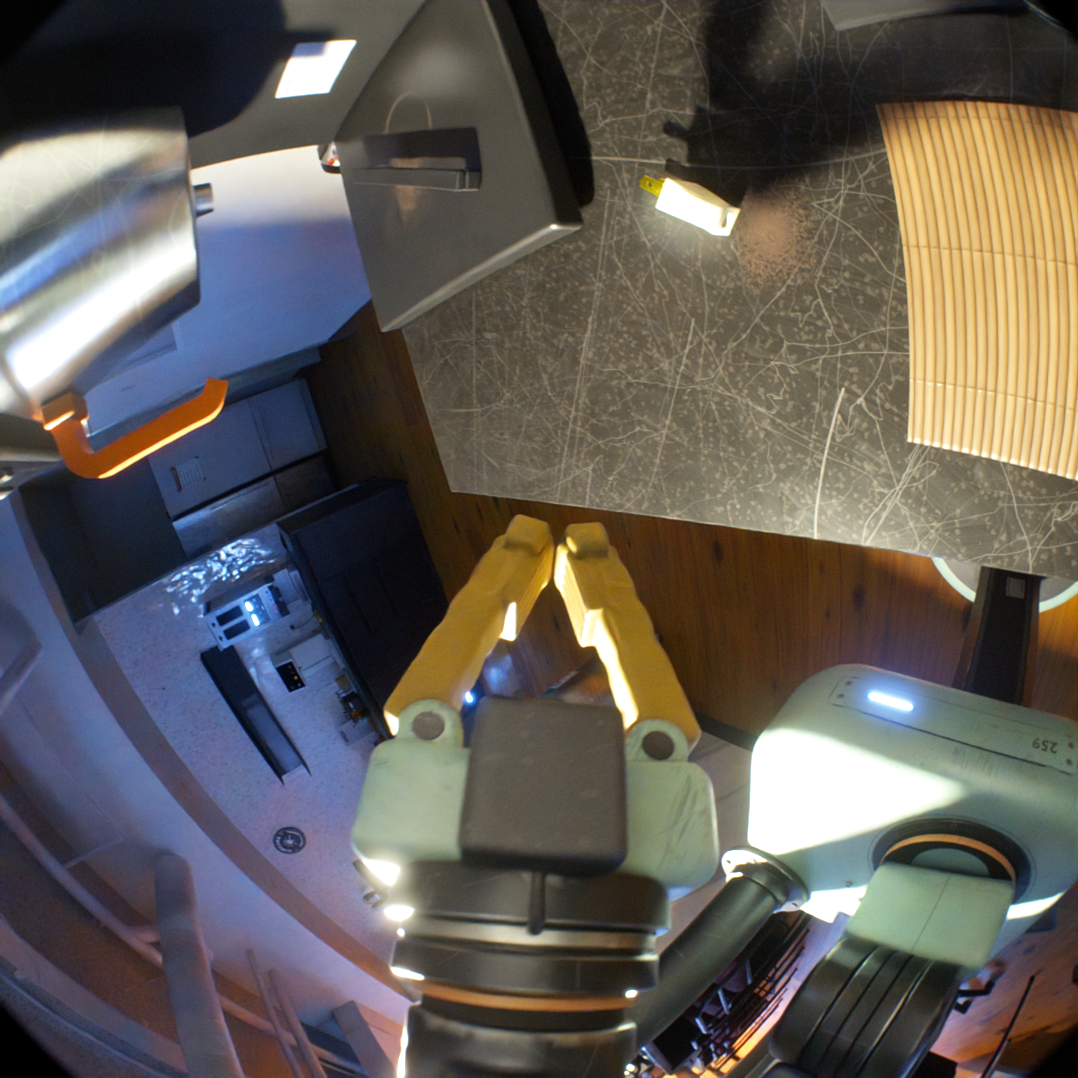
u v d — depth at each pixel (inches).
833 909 10.87
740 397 8.97
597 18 6.35
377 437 131.27
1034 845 5.12
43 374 5.80
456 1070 2.10
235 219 31.30
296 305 70.10
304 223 39.31
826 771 9.54
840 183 5.50
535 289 11.88
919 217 4.78
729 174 6.82
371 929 157.10
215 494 153.13
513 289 12.50
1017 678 15.32
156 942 74.54
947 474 6.29
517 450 15.66
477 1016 2.53
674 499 11.49
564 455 13.96
